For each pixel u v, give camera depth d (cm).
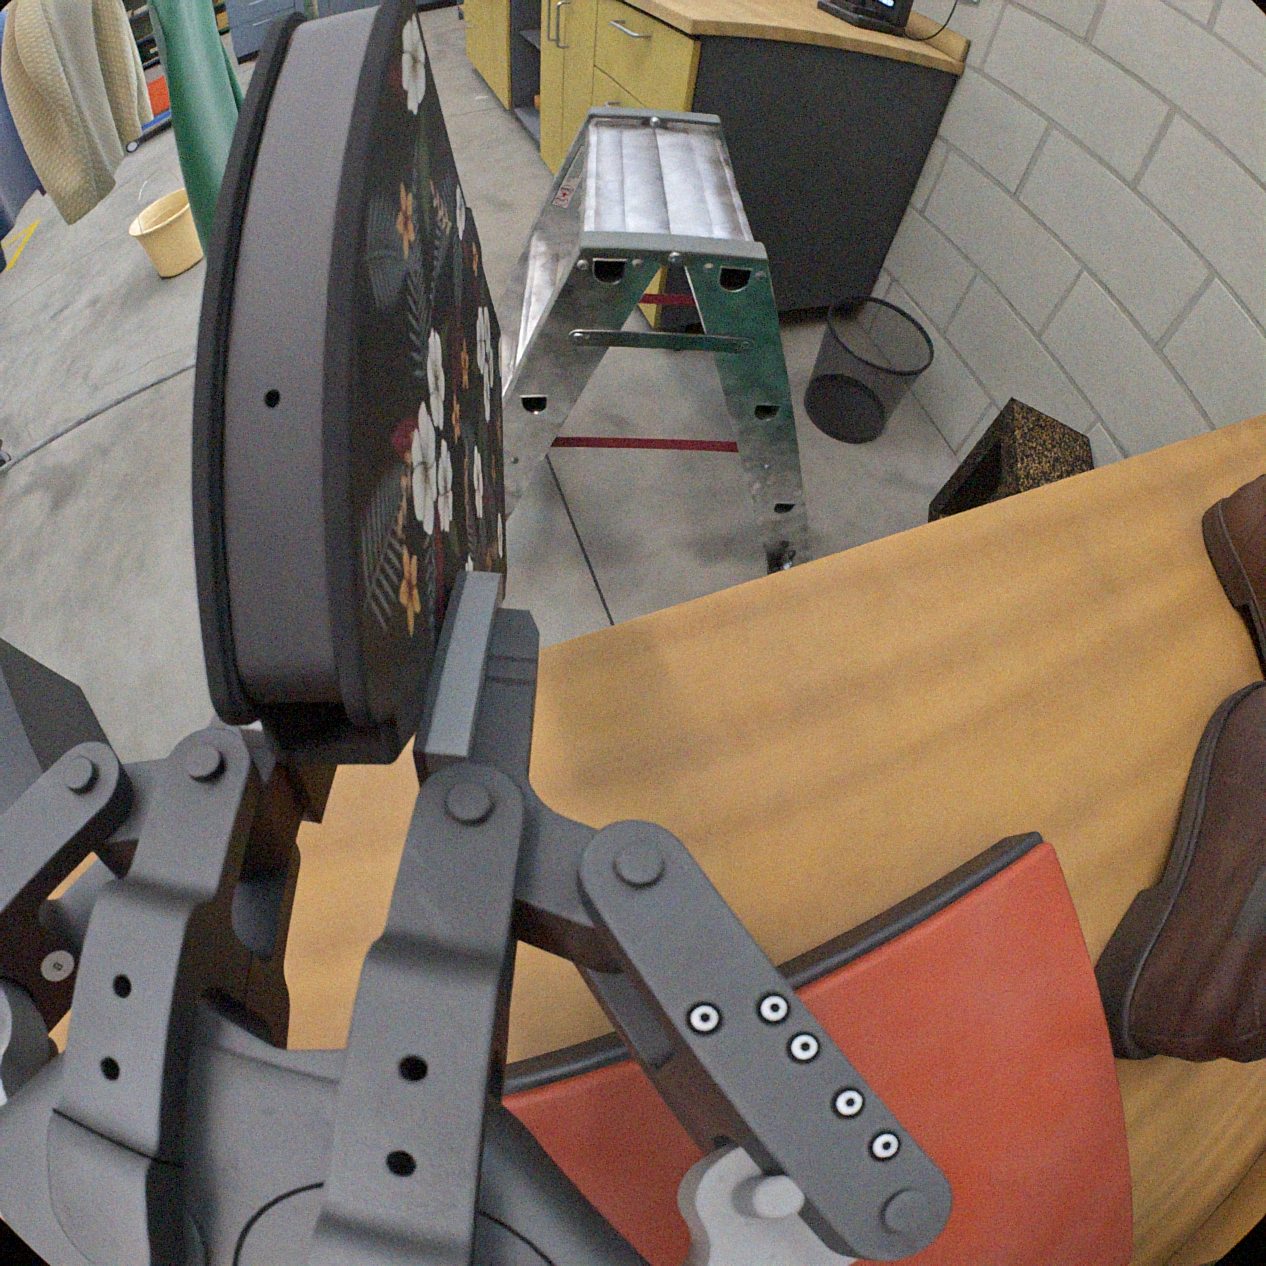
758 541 136.8
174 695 112.8
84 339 155.4
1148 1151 17.8
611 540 134.2
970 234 115.8
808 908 24.8
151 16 41.8
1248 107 34.1
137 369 148.8
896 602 30.8
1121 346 90.9
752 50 82.7
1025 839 23.5
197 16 55.6
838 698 28.6
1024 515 34.0
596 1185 16.2
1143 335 84.7
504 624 9.6
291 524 5.1
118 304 162.5
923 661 29.7
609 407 148.6
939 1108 17.6
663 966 5.6
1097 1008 19.0
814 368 149.2
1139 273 79.0
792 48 83.2
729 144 103.2
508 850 6.4
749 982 5.6
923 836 26.2
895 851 25.9
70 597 118.5
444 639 8.7
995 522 33.5
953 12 79.7
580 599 128.4
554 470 140.2
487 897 5.9
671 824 25.9
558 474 139.9
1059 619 31.3
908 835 26.2
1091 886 25.3
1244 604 33.7
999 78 82.5
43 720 81.9
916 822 26.5
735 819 26.2
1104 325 92.8
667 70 91.0
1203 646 31.7
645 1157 16.8
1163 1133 18.2
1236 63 29.2
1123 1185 14.3
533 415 84.9
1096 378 100.3
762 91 92.2
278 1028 6.2
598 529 135.0
